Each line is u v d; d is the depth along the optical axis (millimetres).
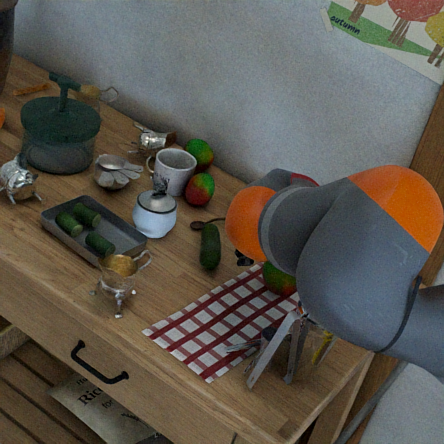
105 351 1544
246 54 1849
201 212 1836
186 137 2048
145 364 1445
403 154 1720
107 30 2062
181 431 1505
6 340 2110
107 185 1744
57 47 2187
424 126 1668
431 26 1577
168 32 1953
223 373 1434
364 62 1689
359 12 1651
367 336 965
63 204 1696
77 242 1597
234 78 1894
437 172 1678
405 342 971
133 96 2098
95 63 2130
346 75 1725
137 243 1682
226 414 1372
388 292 947
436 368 1007
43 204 1724
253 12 1796
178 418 1495
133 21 2001
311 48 1748
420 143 1674
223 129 1971
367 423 2060
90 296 1523
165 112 2056
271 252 1162
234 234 1315
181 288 1602
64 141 1769
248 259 1563
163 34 1964
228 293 1615
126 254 1618
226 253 1730
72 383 2061
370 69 1688
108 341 1482
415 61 1623
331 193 1066
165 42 1970
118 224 1704
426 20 1578
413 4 1580
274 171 1369
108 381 1510
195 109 1997
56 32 2168
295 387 1448
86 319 1494
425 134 1660
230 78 1900
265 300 1625
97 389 2047
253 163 1958
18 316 1668
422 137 1667
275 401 1409
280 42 1786
